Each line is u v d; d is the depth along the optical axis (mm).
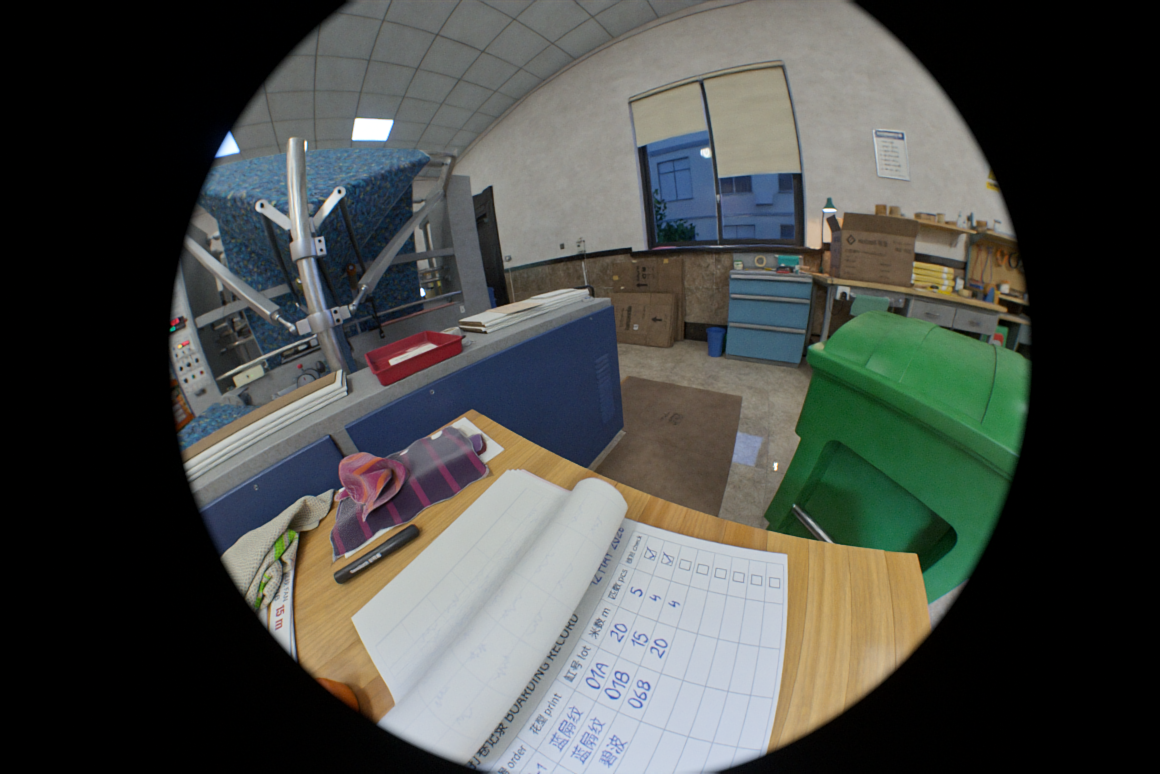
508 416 628
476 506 258
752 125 1438
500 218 3700
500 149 3116
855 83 691
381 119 1835
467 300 2056
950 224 626
